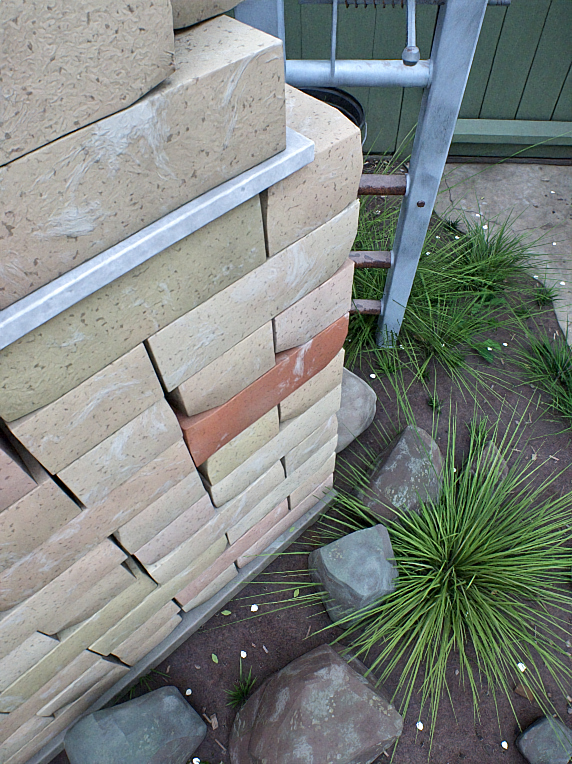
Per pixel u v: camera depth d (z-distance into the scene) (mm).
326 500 1006
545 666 872
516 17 1319
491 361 1211
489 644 897
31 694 636
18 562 449
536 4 1291
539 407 1157
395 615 842
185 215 332
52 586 513
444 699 854
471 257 1319
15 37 213
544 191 1567
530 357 1181
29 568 466
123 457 461
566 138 1547
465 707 846
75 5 221
